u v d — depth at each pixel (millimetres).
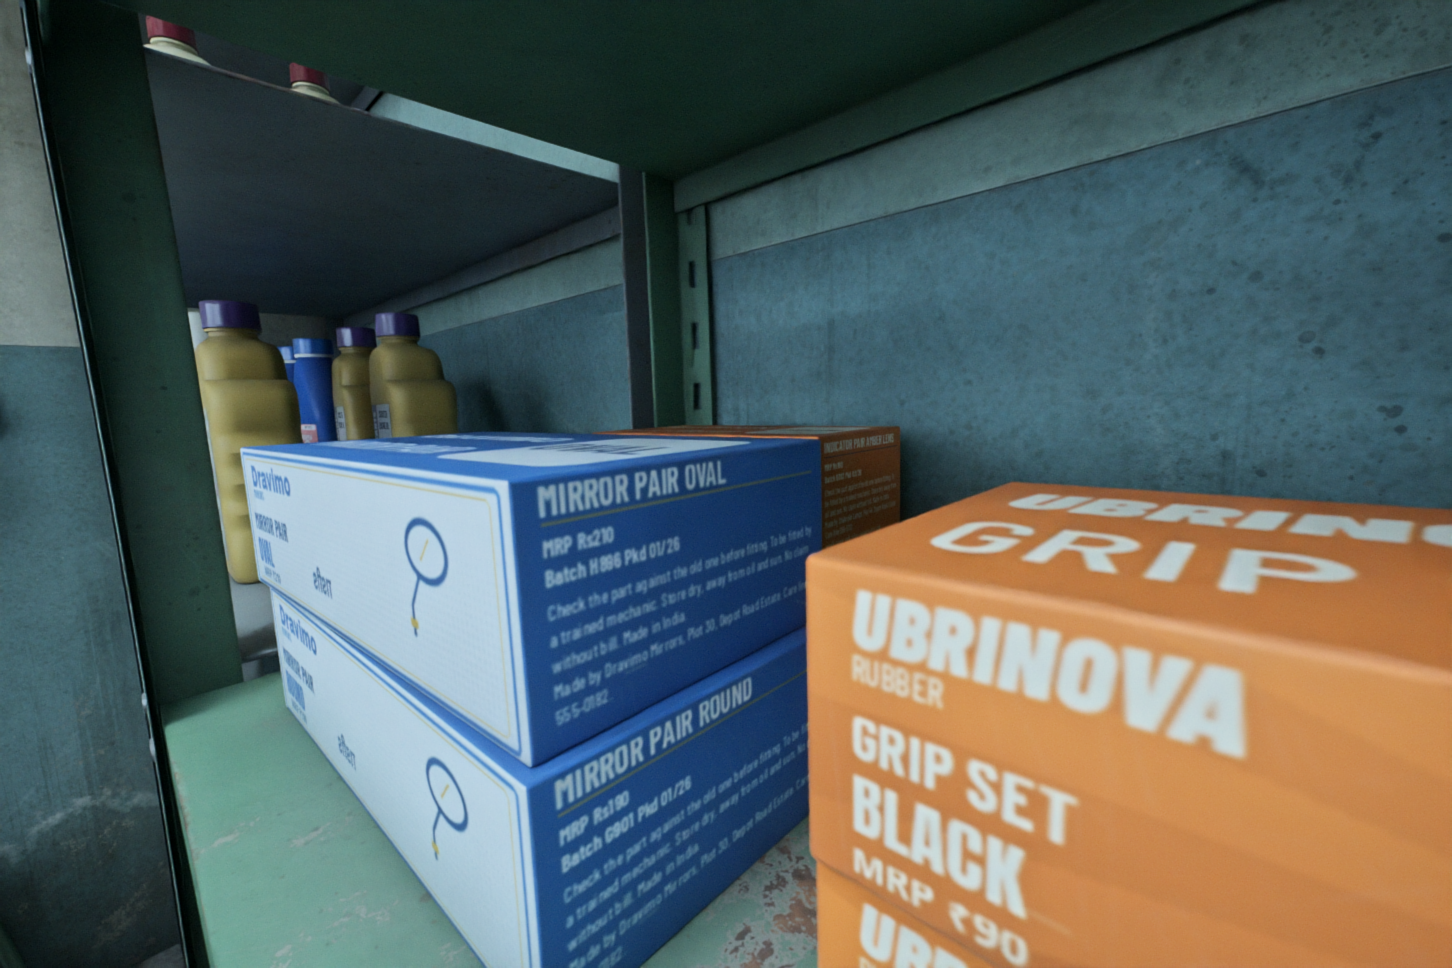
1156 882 51
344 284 867
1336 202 251
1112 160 301
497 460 164
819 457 205
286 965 156
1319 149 252
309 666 245
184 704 298
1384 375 247
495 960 145
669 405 518
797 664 191
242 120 378
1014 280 339
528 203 545
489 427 817
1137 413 306
